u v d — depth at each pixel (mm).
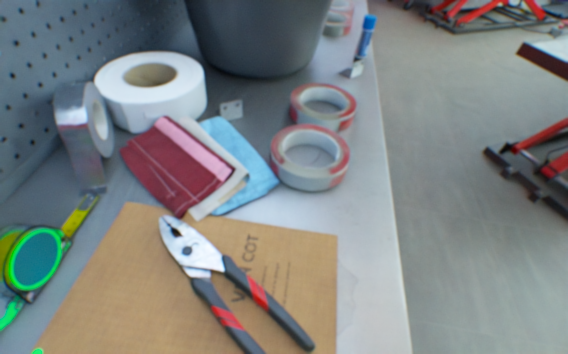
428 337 1193
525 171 1841
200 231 335
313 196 387
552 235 1582
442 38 3365
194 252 302
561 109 2477
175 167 377
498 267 1430
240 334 251
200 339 261
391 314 292
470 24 3746
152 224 337
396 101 2387
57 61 389
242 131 468
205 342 260
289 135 428
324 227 356
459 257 1453
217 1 454
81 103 340
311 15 493
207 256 301
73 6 400
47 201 354
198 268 298
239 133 464
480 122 2264
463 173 1864
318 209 374
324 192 393
